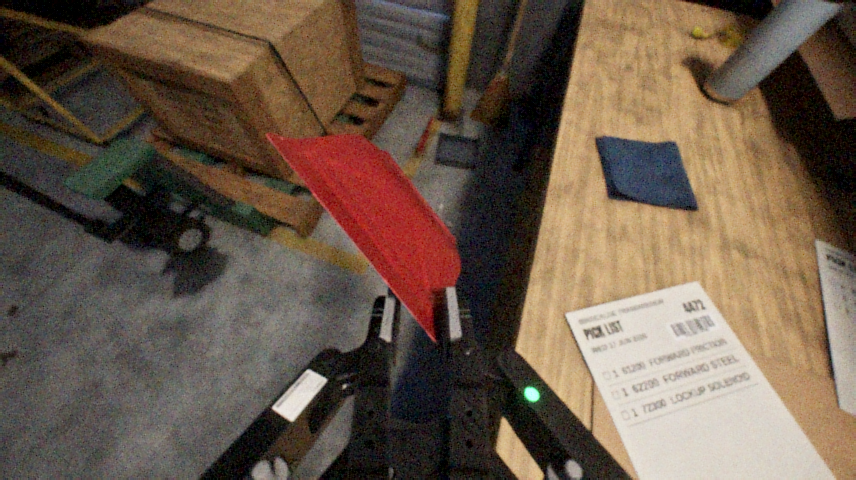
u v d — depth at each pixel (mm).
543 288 409
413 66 1916
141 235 1190
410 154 1681
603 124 593
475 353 123
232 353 1117
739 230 477
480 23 1661
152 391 1041
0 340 1096
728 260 447
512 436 321
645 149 549
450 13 1593
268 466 87
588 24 802
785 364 370
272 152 1220
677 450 317
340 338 1164
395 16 1696
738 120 623
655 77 688
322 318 1199
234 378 1075
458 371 116
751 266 444
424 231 204
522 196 1308
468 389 104
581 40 756
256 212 1226
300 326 1179
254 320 1181
